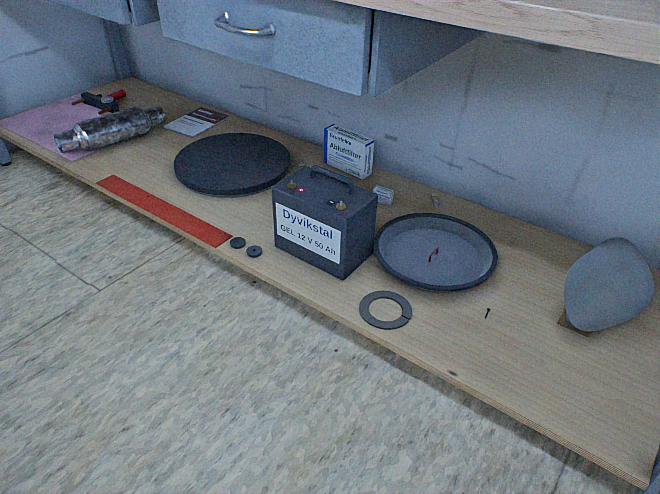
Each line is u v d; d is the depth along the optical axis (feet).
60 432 3.833
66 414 3.949
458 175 5.298
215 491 3.507
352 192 4.143
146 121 6.072
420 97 5.117
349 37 2.699
